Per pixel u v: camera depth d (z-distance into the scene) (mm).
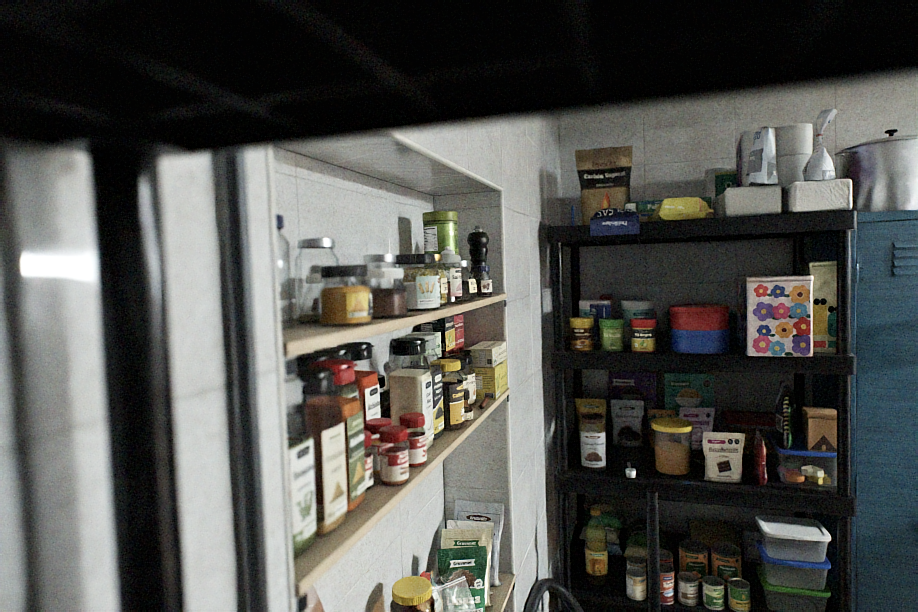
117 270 329
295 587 602
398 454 869
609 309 2111
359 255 1156
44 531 355
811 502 1811
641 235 1912
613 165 2344
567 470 2053
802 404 2295
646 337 1952
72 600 372
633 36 227
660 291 2485
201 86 250
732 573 2071
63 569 366
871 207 1943
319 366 774
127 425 333
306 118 331
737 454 1919
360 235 1161
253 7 276
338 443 735
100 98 295
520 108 294
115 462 336
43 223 357
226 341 510
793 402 1941
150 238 338
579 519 2587
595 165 2363
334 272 753
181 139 345
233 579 514
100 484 391
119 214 328
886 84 2200
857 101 2231
